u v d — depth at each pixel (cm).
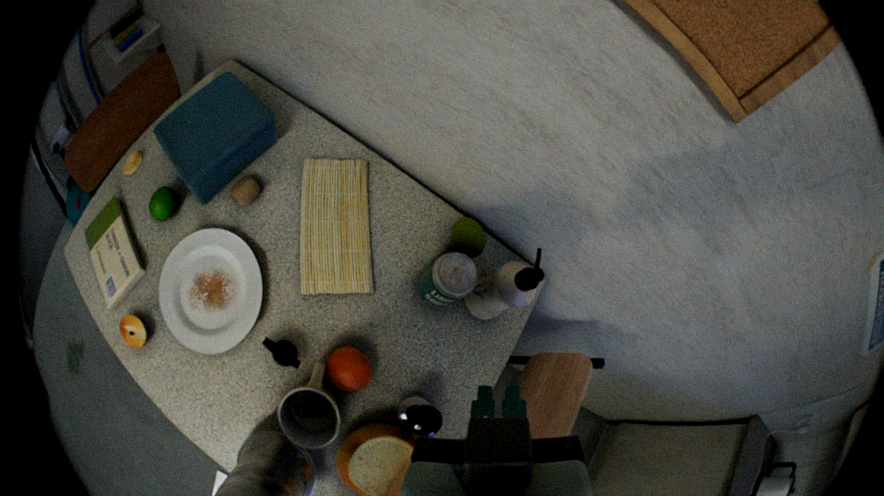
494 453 12.4
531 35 28.7
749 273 34.4
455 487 12.4
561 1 23.7
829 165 14.8
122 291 30.3
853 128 8.2
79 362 52.7
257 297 41.0
